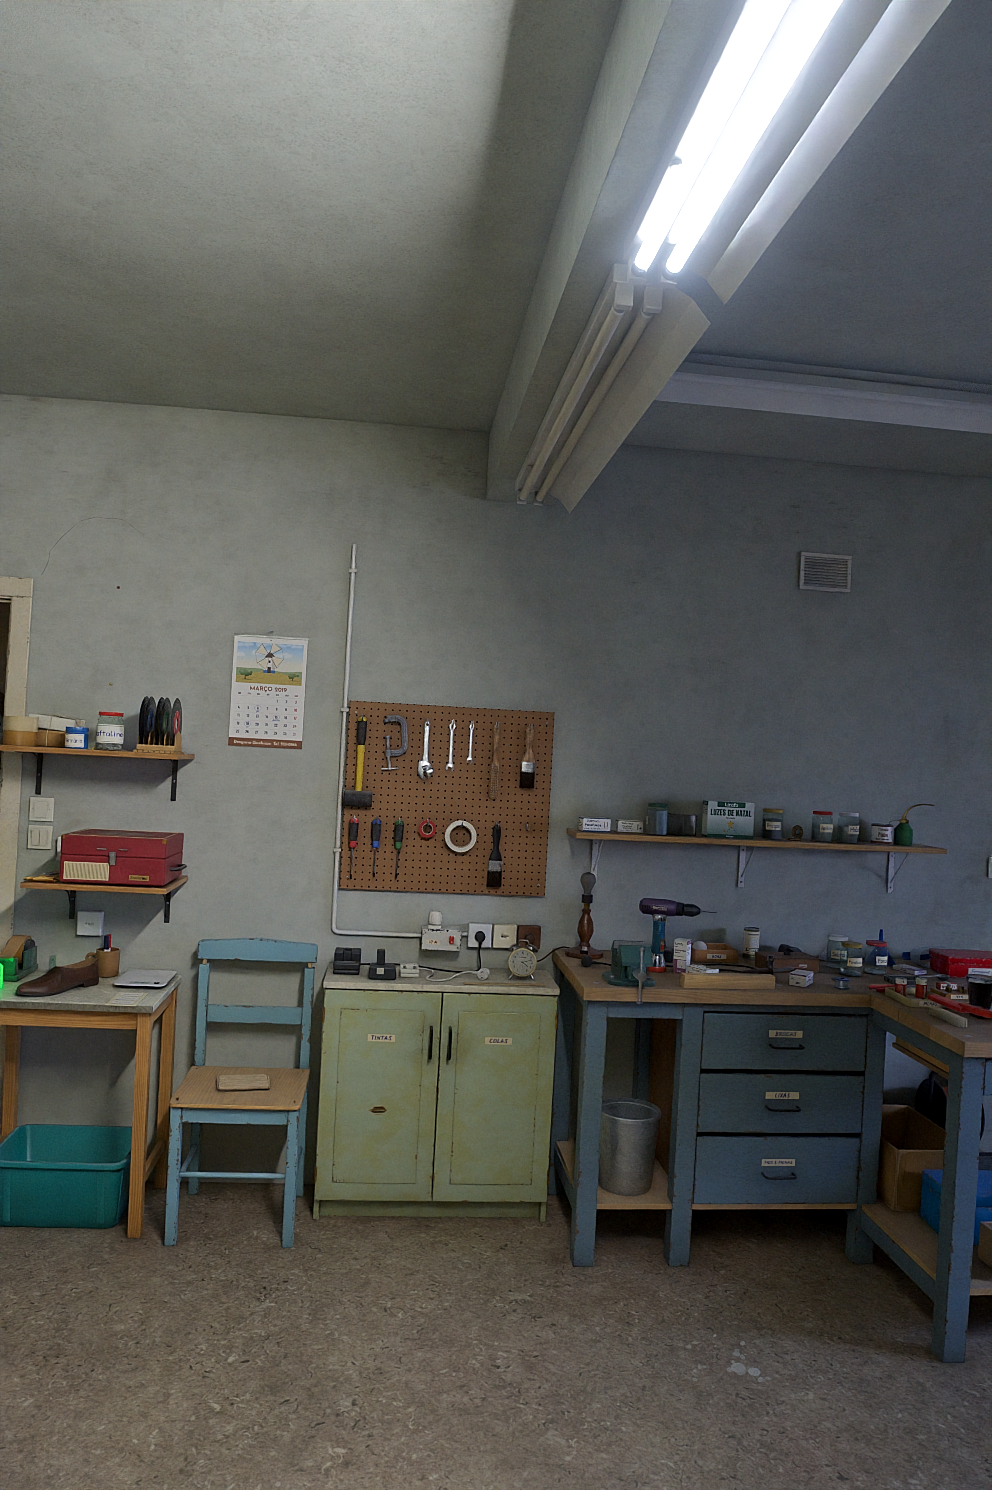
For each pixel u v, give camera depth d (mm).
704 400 2972
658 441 3646
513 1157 3336
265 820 3559
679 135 1416
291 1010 3466
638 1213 3466
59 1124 3409
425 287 2529
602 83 1655
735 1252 3212
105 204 2194
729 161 1405
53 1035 3479
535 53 1651
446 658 3628
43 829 3472
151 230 2302
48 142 1966
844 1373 2570
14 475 3479
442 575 3629
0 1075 3448
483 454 3647
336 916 3581
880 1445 2288
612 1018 3680
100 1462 2100
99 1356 2475
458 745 3608
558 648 3670
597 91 1701
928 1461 2236
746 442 3600
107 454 3512
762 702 3747
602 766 3683
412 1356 2560
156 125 1898
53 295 2669
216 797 3542
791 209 1475
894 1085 3790
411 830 3589
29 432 3485
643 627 3703
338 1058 3280
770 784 3748
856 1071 3202
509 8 1551
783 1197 3139
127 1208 3287
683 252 1658
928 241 2167
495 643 3646
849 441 3521
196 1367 2457
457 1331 2686
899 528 3807
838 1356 2647
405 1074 3302
